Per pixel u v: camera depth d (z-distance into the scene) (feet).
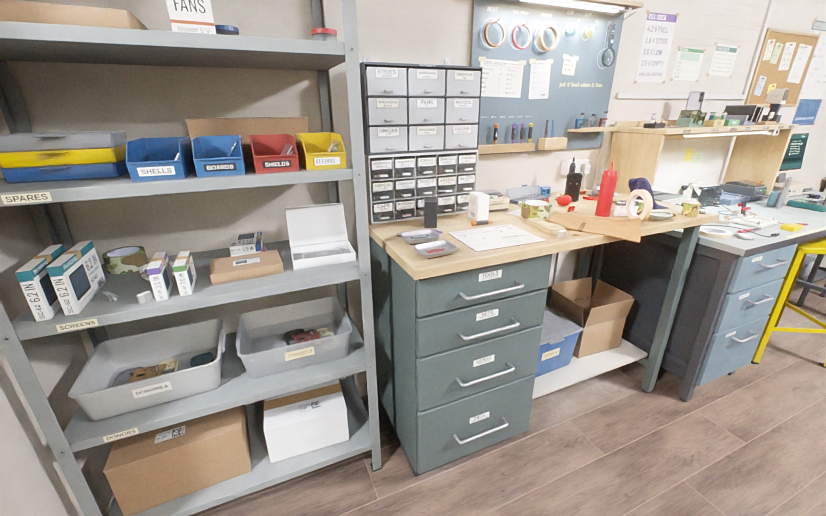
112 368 3.873
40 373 3.255
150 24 3.389
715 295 4.990
